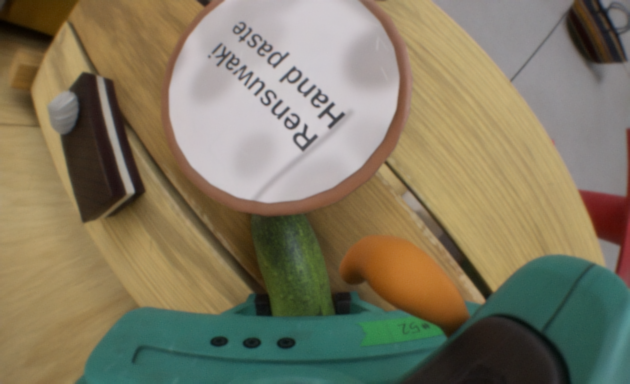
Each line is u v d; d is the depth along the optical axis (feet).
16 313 0.375
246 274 0.688
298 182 0.338
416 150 0.571
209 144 0.348
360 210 0.600
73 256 0.708
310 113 0.327
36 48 1.010
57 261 0.629
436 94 0.551
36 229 0.608
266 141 0.338
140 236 0.686
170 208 0.661
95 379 0.212
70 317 0.550
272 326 0.401
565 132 2.600
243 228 0.639
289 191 0.340
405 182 0.584
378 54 0.309
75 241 0.755
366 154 0.324
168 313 0.414
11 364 0.263
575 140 2.579
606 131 2.436
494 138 0.542
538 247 0.548
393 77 0.310
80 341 0.527
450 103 0.549
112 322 0.684
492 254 0.568
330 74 0.319
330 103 0.323
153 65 0.630
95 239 0.720
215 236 0.704
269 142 0.337
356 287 0.619
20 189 0.607
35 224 0.613
